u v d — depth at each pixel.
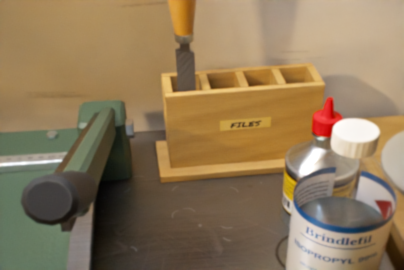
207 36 0.673
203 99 0.606
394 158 0.669
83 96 0.711
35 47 0.664
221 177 0.658
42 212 0.276
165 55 0.684
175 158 0.651
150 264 0.557
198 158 0.655
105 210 0.620
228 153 0.655
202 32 0.669
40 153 0.623
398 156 0.671
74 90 0.704
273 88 0.608
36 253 0.506
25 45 0.661
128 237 0.587
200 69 0.700
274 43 0.685
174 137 0.633
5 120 0.724
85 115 0.619
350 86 0.732
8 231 0.529
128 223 0.603
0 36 0.652
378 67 0.718
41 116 0.724
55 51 0.669
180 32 0.559
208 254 0.566
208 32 0.670
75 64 0.682
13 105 0.711
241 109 0.619
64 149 0.628
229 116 0.623
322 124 0.521
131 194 0.640
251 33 0.675
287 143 0.656
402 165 0.657
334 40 0.689
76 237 0.521
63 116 0.727
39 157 0.598
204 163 0.661
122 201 0.631
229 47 0.684
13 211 0.550
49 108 0.718
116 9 0.643
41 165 0.595
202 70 0.701
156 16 0.652
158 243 0.579
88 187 0.320
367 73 0.722
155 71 0.697
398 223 0.593
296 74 0.649
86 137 0.458
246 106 0.617
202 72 0.638
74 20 0.647
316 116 0.527
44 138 0.645
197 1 0.644
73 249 0.509
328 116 0.521
